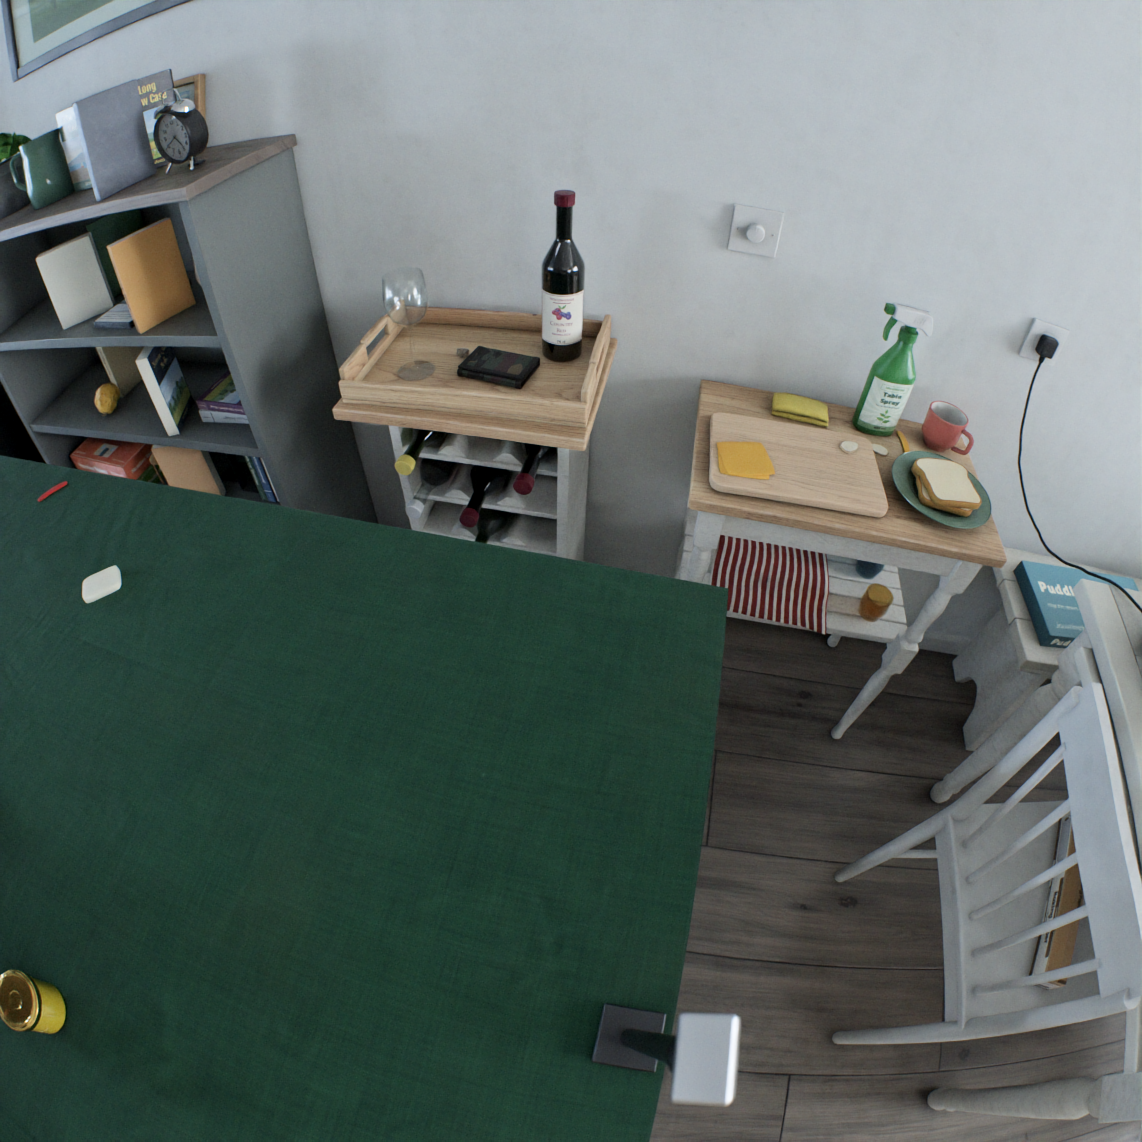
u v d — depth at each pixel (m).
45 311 1.105
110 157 0.721
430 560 0.864
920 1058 0.950
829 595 1.268
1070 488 1.152
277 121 0.914
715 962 1.129
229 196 0.828
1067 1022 0.444
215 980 0.487
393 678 0.739
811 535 0.994
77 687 0.694
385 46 0.797
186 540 0.877
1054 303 0.878
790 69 0.732
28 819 0.562
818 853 1.282
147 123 0.791
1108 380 0.942
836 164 0.829
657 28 0.727
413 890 0.575
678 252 1.013
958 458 1.060
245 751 0.662
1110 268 0.786
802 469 0.975
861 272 0.957
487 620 0.801
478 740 0.691
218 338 0.943
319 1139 0.396
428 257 1.106
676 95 0.805
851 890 1.220
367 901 0.563
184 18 0.736
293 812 0.619
